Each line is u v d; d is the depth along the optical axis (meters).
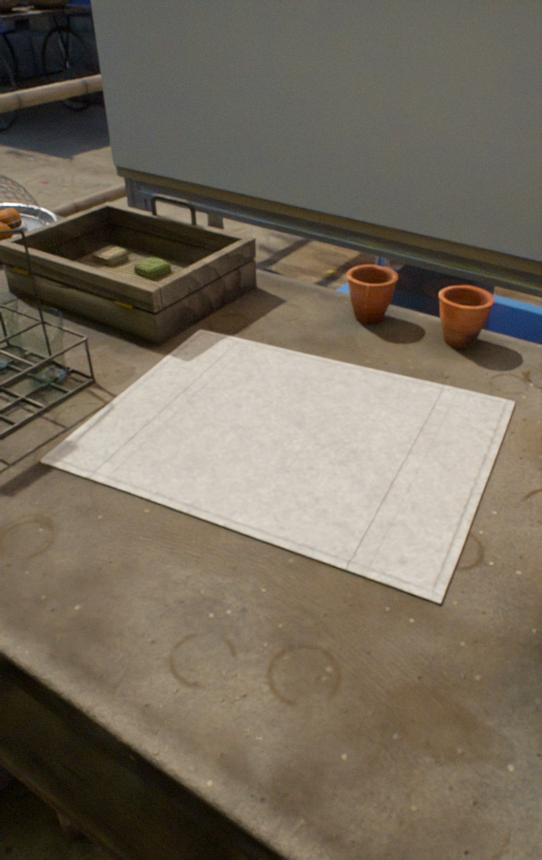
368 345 0.904
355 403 0.789
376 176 1.174
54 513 0.647
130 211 1.105
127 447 0.724
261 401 0.793
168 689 0.497
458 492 0.664
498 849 0.410
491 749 0.460
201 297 0.946
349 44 1.092
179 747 0.462
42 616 0.551
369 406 0.784
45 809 1.270
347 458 0.708
